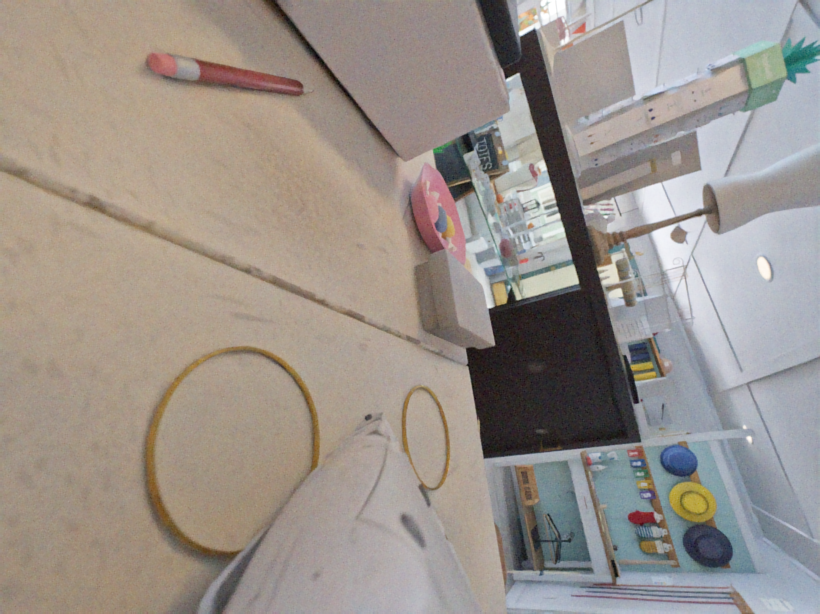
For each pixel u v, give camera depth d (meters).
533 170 5.650
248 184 0.159
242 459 0.124
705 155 2.633
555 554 3.480
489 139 4.034
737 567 3.084
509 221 5.997
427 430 0.250
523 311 1.532
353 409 0.184
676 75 2.726
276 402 0.143
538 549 3.610
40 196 0.093
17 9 0.099
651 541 3.345
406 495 0.067
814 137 1.567
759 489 3.544
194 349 0.119
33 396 0.083
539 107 1.140
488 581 0.274
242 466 0.123
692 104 1.070
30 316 0.086
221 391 0.123
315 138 0.219
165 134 0.130
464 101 0.278
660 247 4.597
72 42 0.110
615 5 3.637
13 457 0.078
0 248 0.084
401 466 0.081
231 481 0.118
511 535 3.684
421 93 0.268
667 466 3.403
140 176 0.118
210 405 0.119
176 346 0.114
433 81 0.260
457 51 0.242
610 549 3.366
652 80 3.181
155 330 0.110
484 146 4.026
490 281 5.970
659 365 4.422
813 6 1.385
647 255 5.017
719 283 3.056
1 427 0.077
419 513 0.066
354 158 0.258
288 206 0.180
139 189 0.116
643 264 4.994
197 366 0.118
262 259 0.155
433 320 0.285
